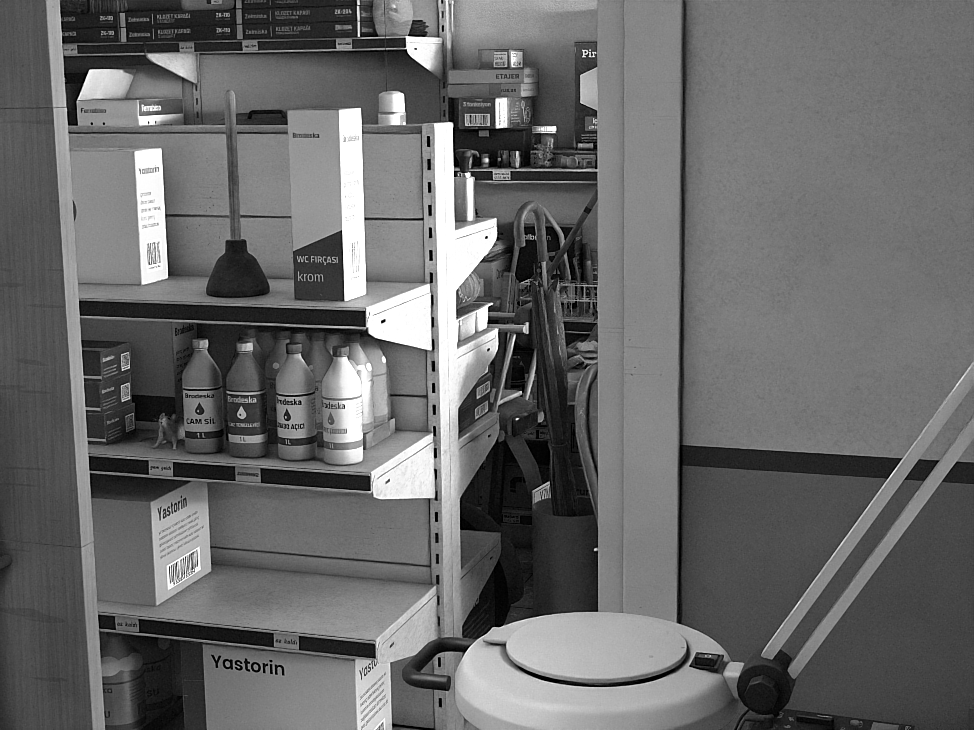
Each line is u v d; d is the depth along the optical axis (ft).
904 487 5.837
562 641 2.939
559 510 12.888
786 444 5.946
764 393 5.937
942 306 5.678
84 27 18.470
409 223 11.399
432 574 11.832
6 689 7.872
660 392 6.022
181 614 11.264
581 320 17.320
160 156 11.701
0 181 7.355
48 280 7.370
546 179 17.136
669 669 2.846
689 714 2.755
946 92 5.543
